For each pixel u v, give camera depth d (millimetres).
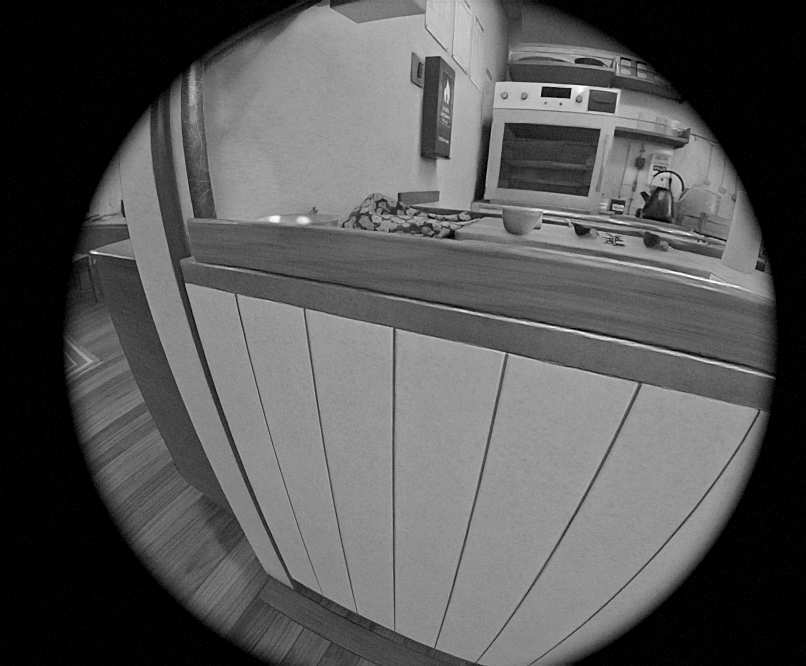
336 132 595
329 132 576
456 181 1417
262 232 288
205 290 356
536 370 242
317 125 542
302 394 366
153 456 1138
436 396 291
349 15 385
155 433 1248
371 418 338
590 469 262
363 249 256
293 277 298
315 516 501
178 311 400
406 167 918
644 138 1732
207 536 891
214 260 330
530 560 346
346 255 264
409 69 791
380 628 721
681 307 186
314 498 472
